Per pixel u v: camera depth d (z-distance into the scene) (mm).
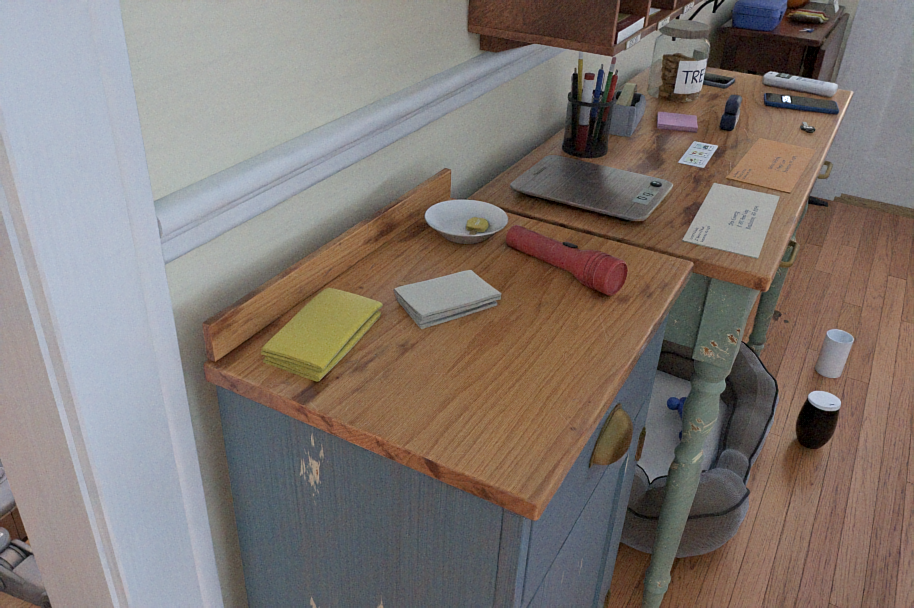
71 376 675
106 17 599
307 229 945
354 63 932
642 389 1030
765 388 1923
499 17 1113
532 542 728
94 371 695
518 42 1159
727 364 1172
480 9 1121
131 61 659
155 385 767
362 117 944
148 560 833
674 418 1950
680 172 1361
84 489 750
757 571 1624
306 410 740
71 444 720
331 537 840
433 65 1094
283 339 797
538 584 811
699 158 1418
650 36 1995
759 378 1932
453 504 720
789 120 1626
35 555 895
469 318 877
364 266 966
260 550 924
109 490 753
